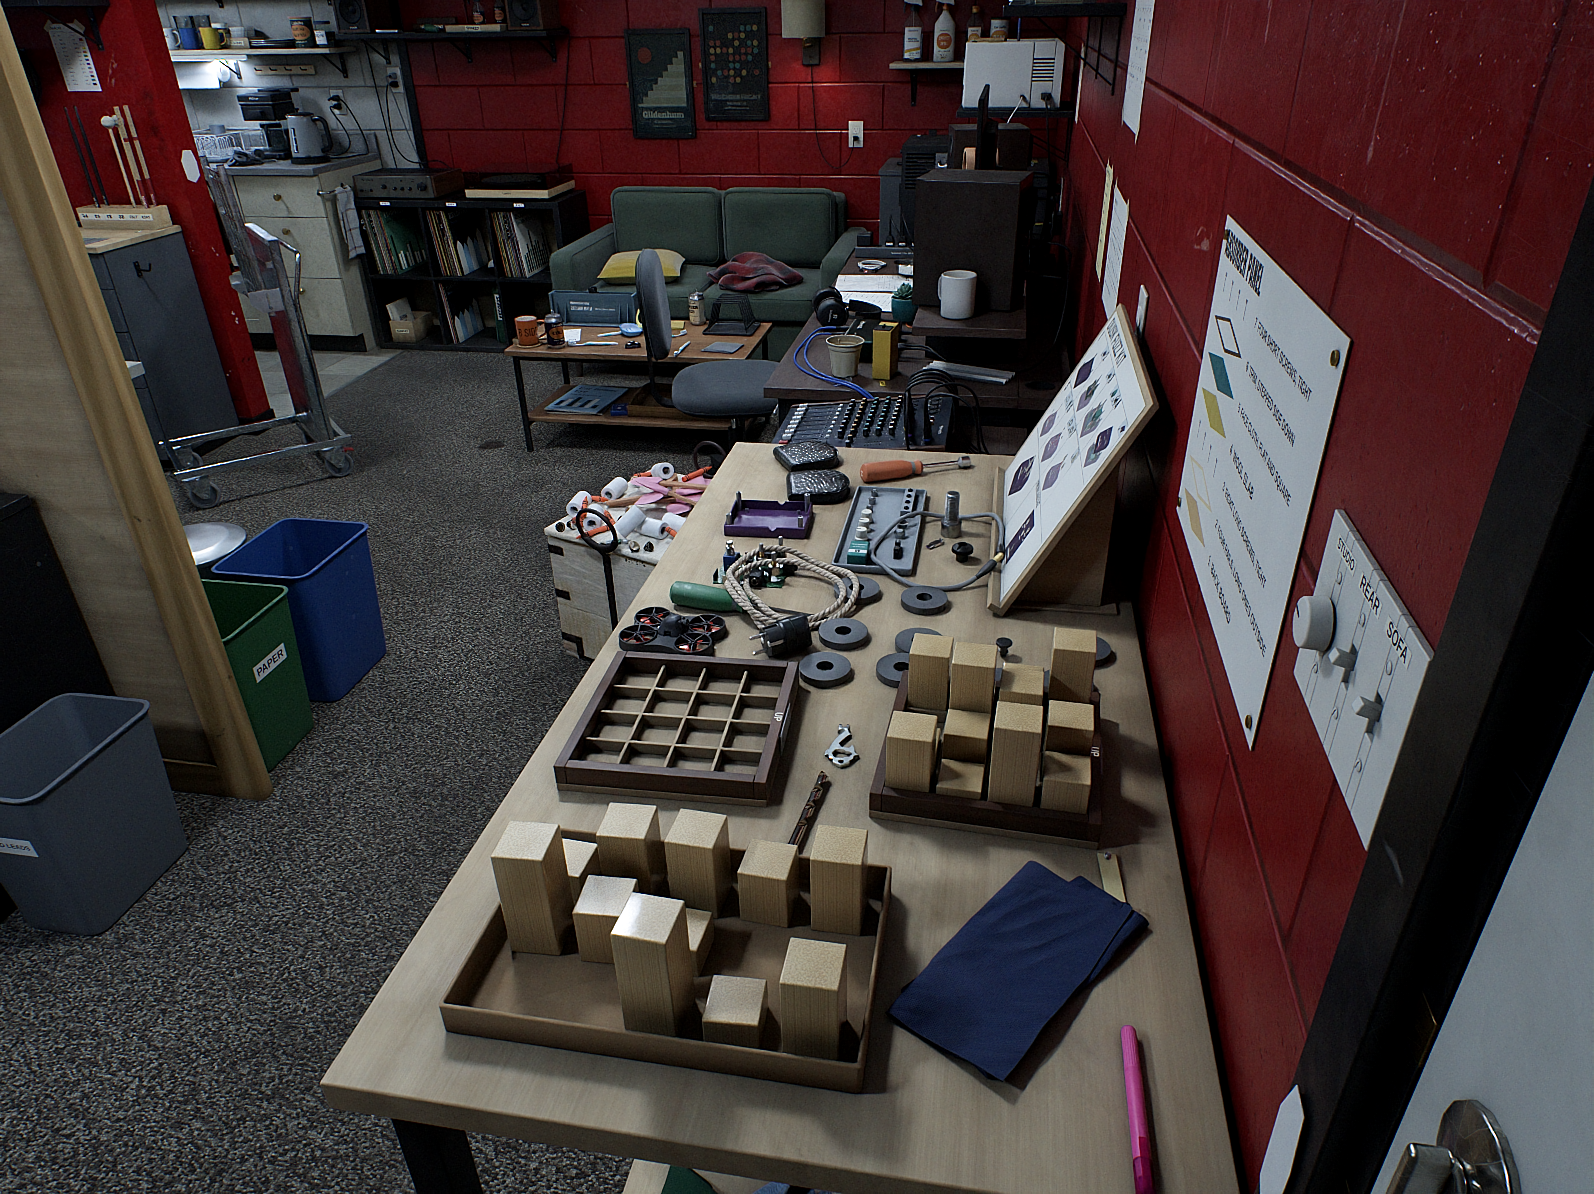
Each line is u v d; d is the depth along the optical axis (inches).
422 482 154.14
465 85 204.19
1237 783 31.04
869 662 48.25
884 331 97.42
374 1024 31.40
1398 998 18.13
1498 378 16.81
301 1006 72.88
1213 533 36.38
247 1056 69.44
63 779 73.39
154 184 154.40
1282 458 28.54
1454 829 16.25
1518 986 14.90
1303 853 24.63
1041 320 116.81
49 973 75.78
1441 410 18.86
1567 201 15.14
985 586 54.35
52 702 81.39
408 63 203.78
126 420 74.56
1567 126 15.29
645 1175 52.20
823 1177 27.60
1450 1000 17.03
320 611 100.11
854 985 32.16
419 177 197.58
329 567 100.73
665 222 197.55
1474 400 17.60
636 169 206.25
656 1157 28.53
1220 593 34.67
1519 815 15.21
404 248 211.07
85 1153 63.69
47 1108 66.37
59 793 73.20
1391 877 18.00
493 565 130.58
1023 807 37.56
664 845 36.47
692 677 46.78
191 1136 64.54
